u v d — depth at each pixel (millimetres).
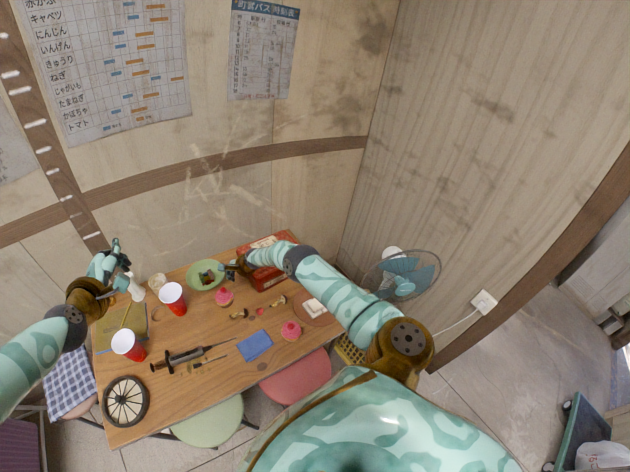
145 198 610
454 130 701
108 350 544
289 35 534
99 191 494
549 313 1697
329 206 1213
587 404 912
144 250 713
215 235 888
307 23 532
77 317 176
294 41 556
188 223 774
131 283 645
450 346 1037
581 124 376
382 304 309
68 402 473
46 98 270
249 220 952
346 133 946
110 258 286
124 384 495
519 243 649
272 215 1015
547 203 534
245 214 918
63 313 161
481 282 816
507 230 673
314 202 1124
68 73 274
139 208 615
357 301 320
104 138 426
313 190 1066
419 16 582
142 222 649
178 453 750
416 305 1156
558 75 369
